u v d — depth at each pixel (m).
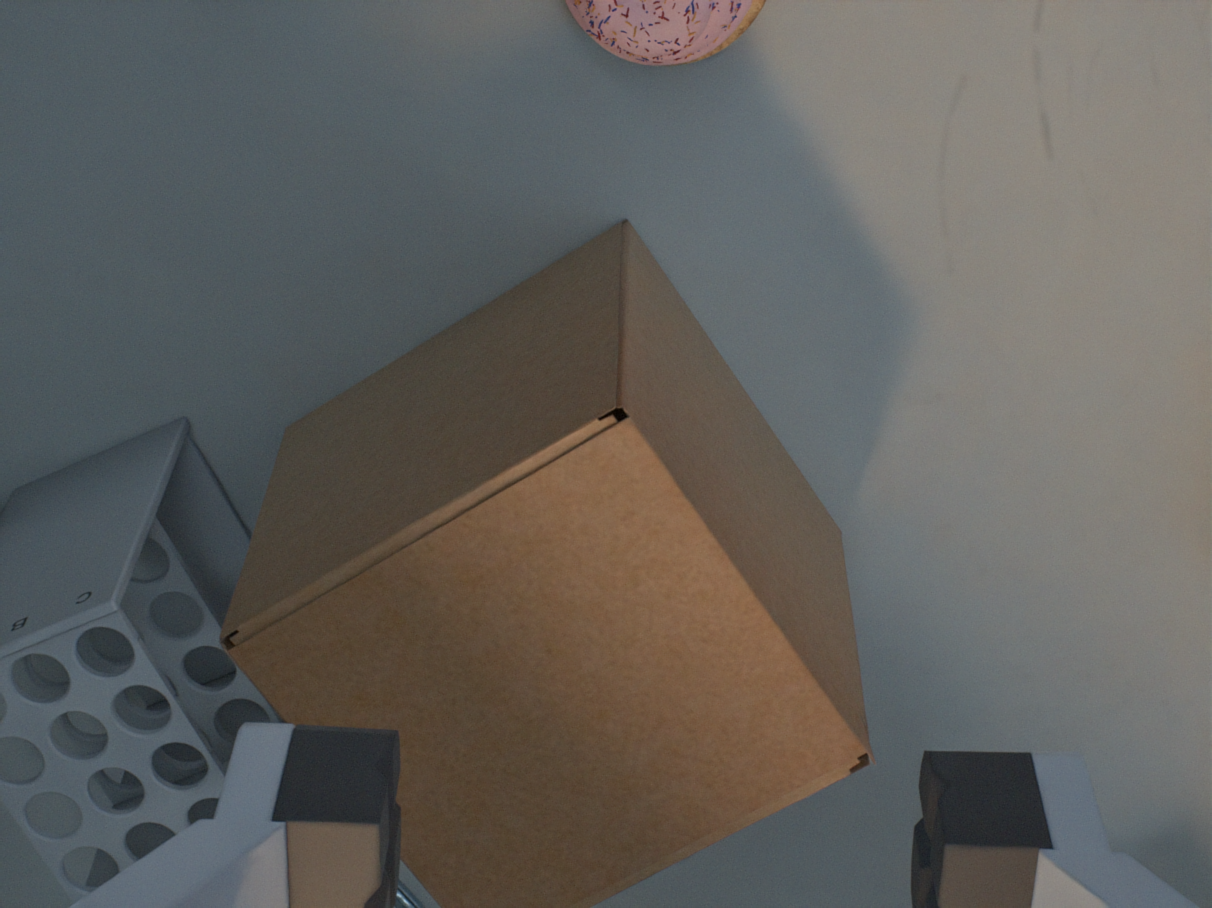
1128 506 0.774
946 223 0.729
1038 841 0.204
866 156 0.720
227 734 0.747
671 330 0.705
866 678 0.805
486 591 0.638
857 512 0.776
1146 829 0.833
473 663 0.649
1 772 0.828
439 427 0.677
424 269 0.739
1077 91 0.709
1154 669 0.802
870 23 0.701
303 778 0.208
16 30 0.705
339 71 0.710
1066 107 0.712
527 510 0.627
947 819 0.206
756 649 0.646
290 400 0.760
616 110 0.714
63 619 0.664
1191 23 0.699
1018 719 0.812
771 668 0.648
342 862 0.205
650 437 0.622
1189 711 0.810
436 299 0.743
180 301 0.745
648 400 0.639
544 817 0.672
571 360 0.658
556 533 0.630
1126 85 0.708
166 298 0.744
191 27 0.704
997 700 0.809
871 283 0.739
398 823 0.221
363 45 0.706
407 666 0.650
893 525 0.778
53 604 0.676
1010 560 0.784
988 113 0.713
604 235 0.726
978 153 0.719
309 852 0.204
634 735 0.659
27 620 0.675
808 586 0.697
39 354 0.754
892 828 0.834
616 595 0.639
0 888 0.851
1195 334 0.745
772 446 0.749
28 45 0.707
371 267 0.739
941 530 0.779
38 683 0.736
